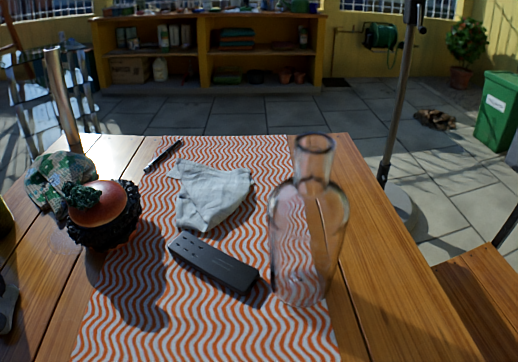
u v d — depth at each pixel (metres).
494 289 0.432
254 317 0.243
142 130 1.911
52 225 0.300
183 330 0.211
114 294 0.231
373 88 3.069
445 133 2.078
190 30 2.622
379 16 3.208
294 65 3.147
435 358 0.176
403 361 0.181
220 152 0.583
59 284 0.212
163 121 2.081
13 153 1.300
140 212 0.360
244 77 2.941
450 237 1.068
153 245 0.325
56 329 0.152
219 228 0.379
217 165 0.536
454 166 1.634
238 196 0.428
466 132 2.085
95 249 0.269
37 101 2.140
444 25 3.391
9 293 0.154
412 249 0.344
